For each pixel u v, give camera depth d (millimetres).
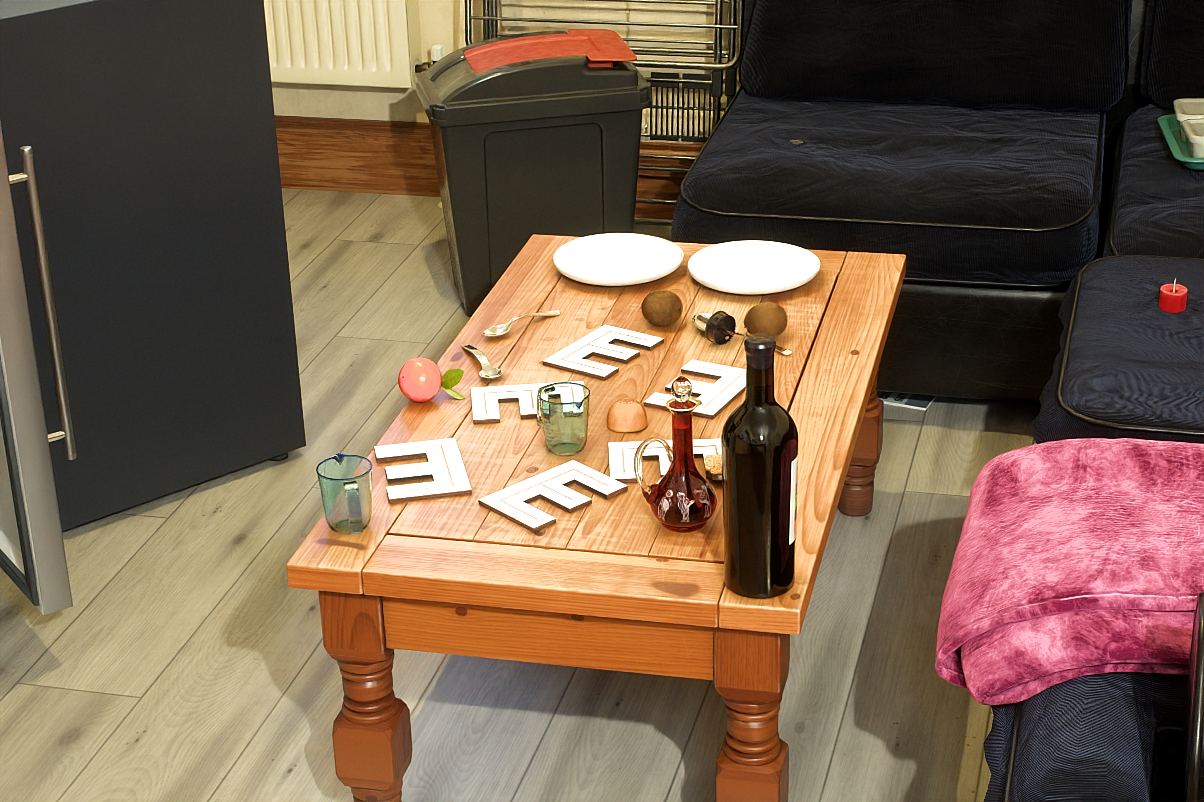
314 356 4131
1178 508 2454
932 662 3067
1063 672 2272
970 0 4065
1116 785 2100
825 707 2970
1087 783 2102
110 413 3458
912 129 3987
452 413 2877
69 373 3387
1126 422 2820
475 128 4105
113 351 3426
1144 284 3228
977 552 2483
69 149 3270
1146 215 3548
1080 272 3308
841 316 3143
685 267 3336
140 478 3532
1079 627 2279
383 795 2667
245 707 3012
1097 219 3619
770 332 3049
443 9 4781
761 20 4176
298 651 3145
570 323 3146
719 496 2633
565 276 3317
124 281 3400
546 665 3090
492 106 4077
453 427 2837
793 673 3052
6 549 3189
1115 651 2249
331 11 4732
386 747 2621
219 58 3388
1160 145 3869
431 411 2885
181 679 3084
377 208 4892
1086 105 4024
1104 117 4092
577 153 4186
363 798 2670
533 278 3316
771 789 2519
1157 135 3922
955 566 2495
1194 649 2072
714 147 3876
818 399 2884
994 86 4050
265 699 3029
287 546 3438
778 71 4147
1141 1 4160
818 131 3949
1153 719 2229
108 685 3075
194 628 3213
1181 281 3225
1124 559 2335
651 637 2480
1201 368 2967
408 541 2554
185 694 3047
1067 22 4010
